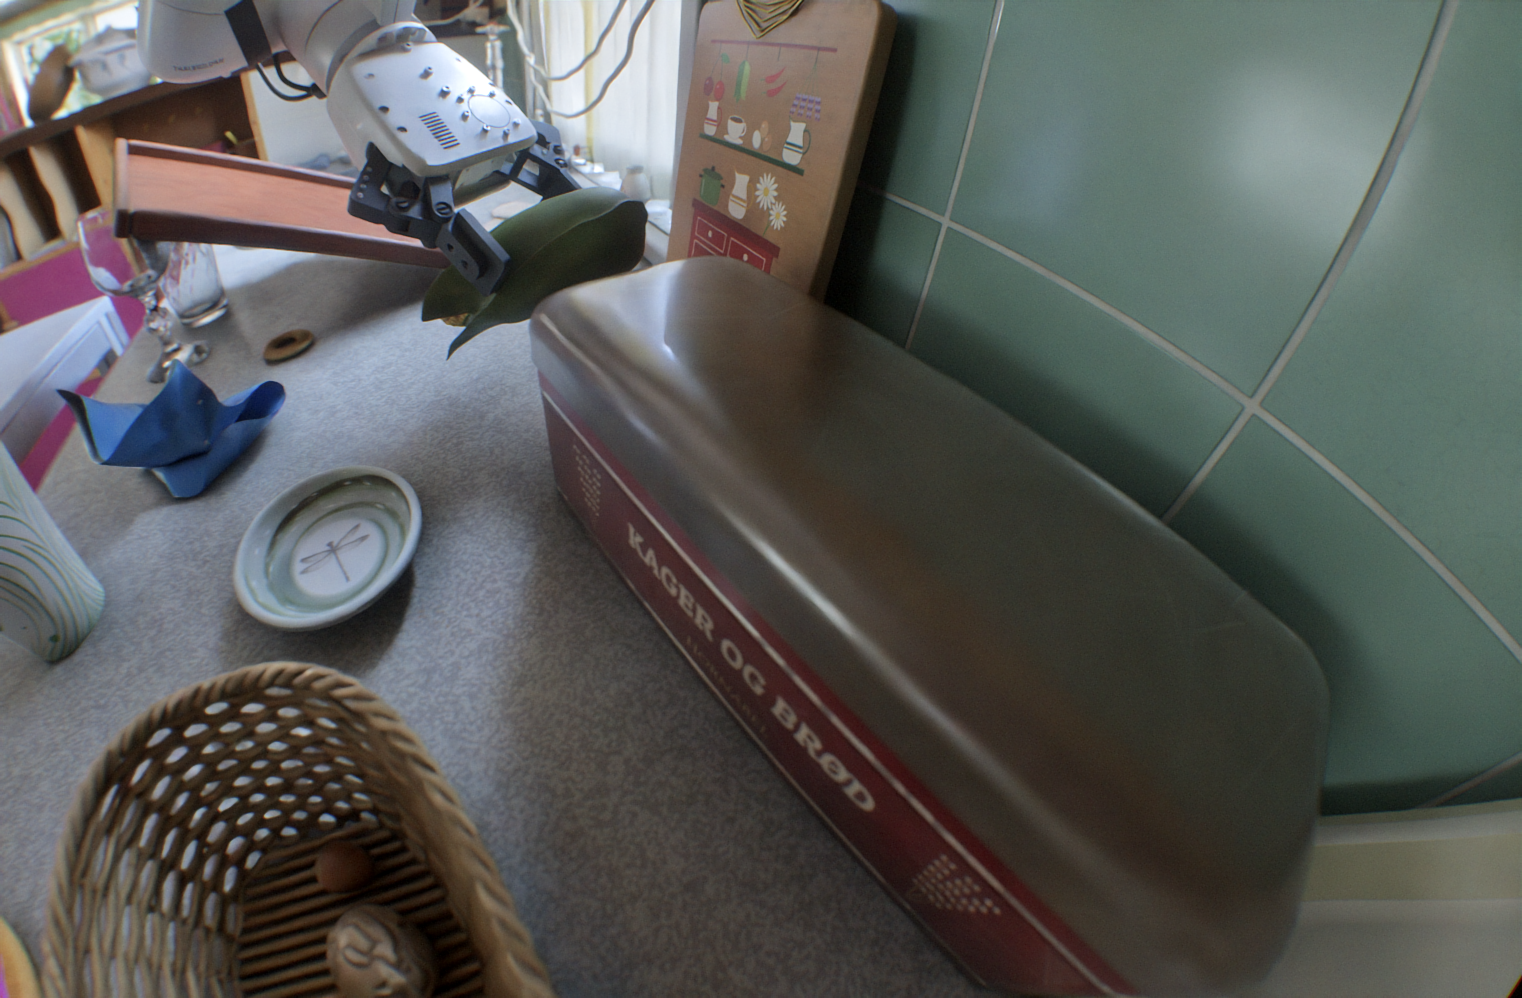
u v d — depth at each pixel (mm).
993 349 218
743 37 260
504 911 92
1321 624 106
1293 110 83
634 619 219
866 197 260
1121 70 126
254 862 123
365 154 236
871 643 103
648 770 171
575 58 669
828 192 237
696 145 331
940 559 112
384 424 303
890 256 258
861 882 143
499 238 267
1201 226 123
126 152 272
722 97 292
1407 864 52
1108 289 161
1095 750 77
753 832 156
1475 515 60
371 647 195
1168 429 153
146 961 71
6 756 112
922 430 147
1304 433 108
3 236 638
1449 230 55
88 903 66
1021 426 154
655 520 168
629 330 179
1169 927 54
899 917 133
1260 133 95
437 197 238
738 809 162
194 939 97
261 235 282
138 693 156
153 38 164
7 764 110
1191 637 94
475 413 316
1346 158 75
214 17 174
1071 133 152
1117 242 152
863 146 222
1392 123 60
